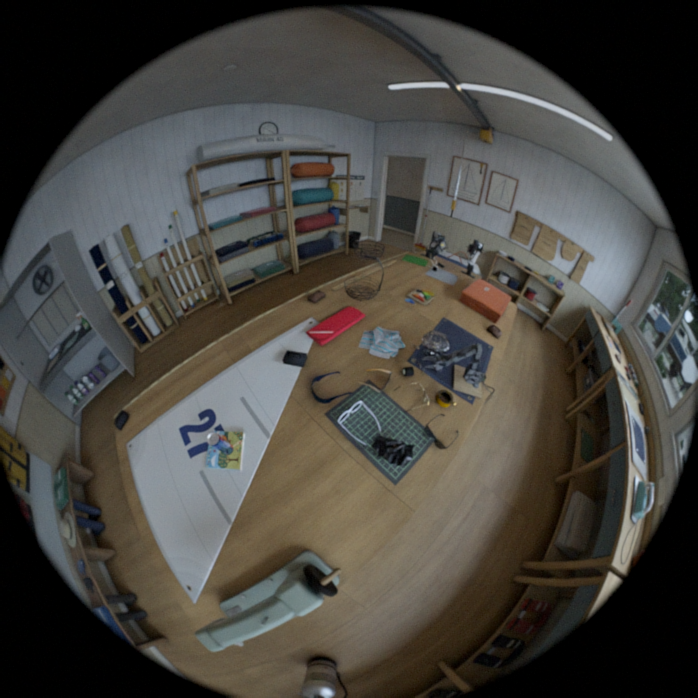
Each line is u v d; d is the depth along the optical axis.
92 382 1.341
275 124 1.547
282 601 0.270
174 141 0.924
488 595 0.553
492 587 0.593
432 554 0.886
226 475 0.718
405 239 4.688
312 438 0.860
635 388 0.618
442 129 1.763
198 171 1.455
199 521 0.560
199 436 0.819
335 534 0.598
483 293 1.558
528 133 0.790
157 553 0.391
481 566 0.746
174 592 0.281
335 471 0.767
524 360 2.009
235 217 1.986
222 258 2.175
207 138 1.185
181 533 0.501
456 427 0.885
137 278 1.691
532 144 0.971
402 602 0.664
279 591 0.293
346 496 0.700
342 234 3.904
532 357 2.047
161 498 0.581
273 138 1.496
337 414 0.936
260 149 1.540
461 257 3.041
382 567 0.859
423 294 1.613
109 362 1.468
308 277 3.064
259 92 0.875
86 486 0.730
